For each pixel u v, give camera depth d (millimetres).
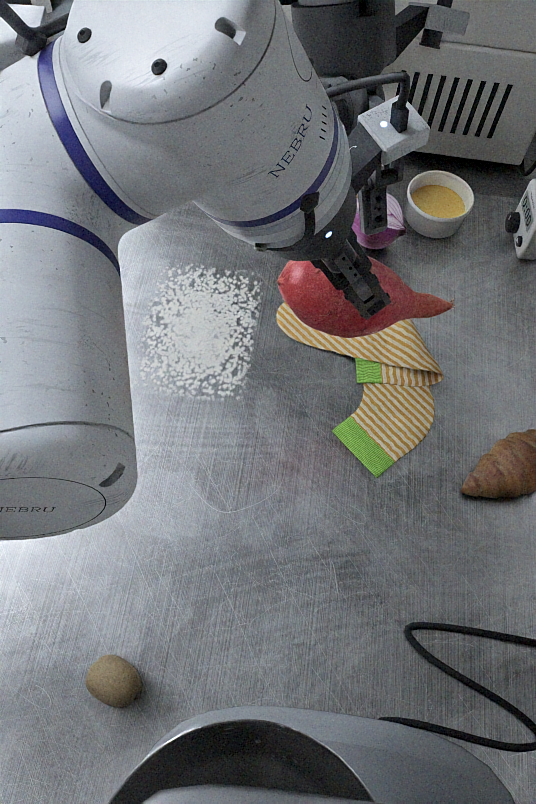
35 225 322
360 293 506
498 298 900
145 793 522
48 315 301
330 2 485
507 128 1010
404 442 792
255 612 696
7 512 305
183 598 698
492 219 965
